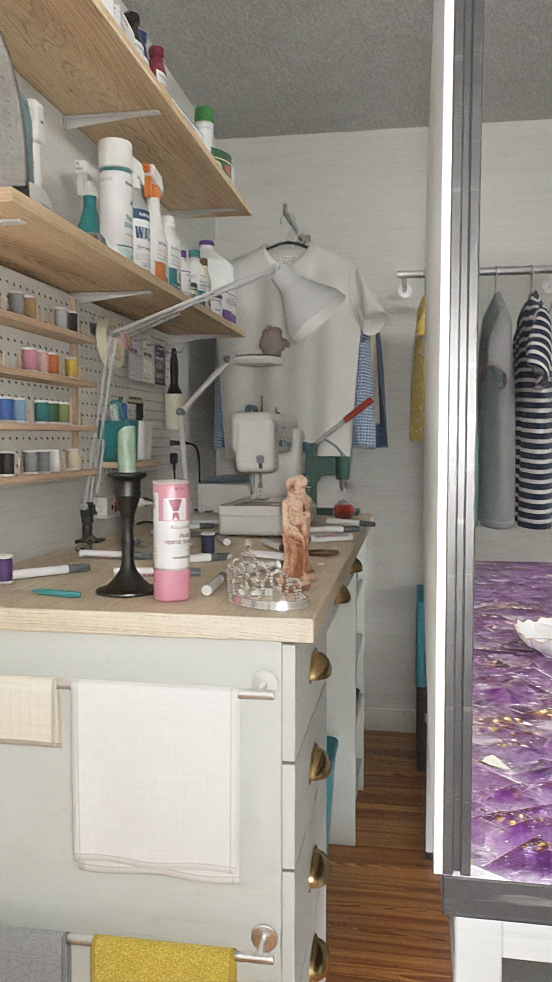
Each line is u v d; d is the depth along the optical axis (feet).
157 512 3.789
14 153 3.953
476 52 1.839
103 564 4.921
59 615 3.635
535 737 2.850
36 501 5.401
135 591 3.930
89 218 5.709
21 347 4.865
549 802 2.345
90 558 5.164
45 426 4.940
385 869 6.859
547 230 9.458
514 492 8.206
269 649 3.521
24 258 4.708
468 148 1.867
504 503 8.088
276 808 3.556
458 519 1.917
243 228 10.029
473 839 2.128
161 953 3.485
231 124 9.541
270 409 8.619
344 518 7.630
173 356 7.747
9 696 3.537
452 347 1.883
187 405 7.343
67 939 3.571
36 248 4.457
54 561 5.039
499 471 8.051
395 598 9.982
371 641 10.060
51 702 3.506
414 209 9.686
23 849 3.763
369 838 7.385
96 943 3.535
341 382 8.535
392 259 9.760
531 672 3.636
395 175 9.700
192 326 7.576
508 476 8.078
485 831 2.171
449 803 1.944
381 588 10.003
